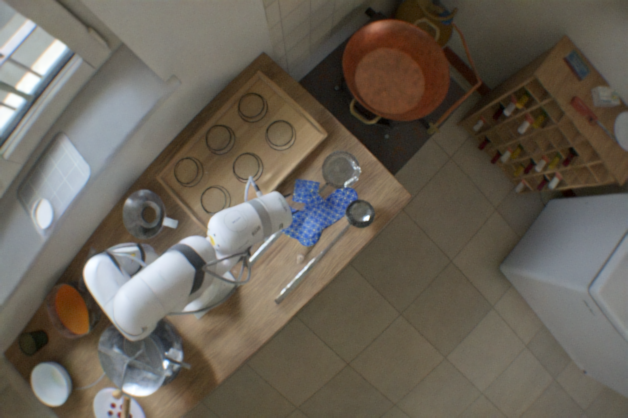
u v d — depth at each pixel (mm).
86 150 791
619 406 1873
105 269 566
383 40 1288
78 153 788
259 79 1063
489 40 1527
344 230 1034
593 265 1163
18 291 857
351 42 1202
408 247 1912
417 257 1910
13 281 779
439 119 1386
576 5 994
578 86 1106
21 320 997
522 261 1685
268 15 898
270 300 1049
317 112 1068
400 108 1321
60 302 1005
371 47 1307
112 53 794
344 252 1054
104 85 796
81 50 668
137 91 795
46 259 895
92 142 791
